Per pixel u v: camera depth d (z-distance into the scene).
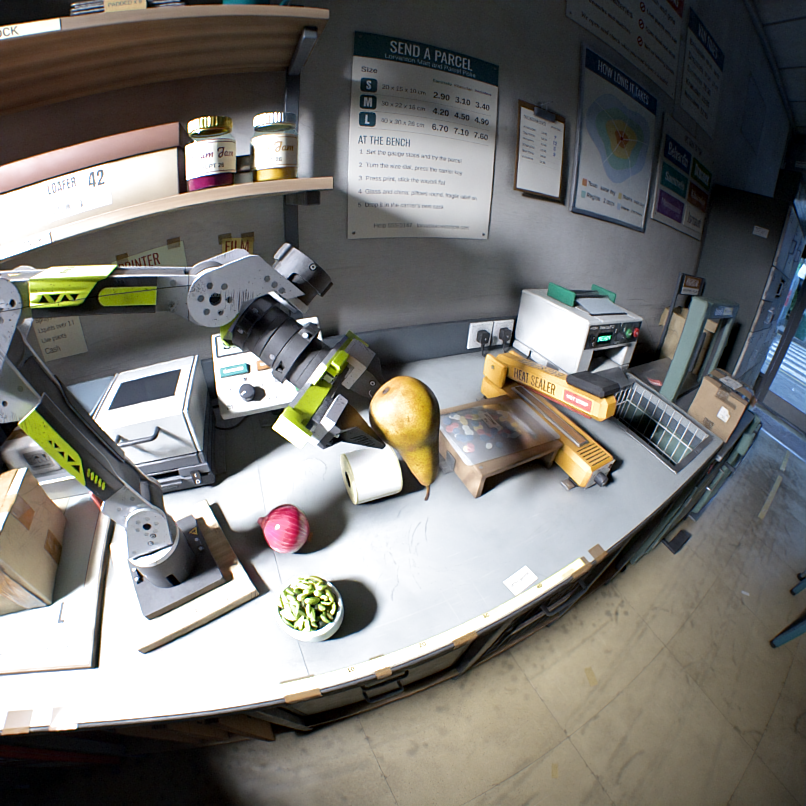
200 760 0.582
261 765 0.616
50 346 0.568
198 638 0.342
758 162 1.359
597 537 0.515
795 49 0.706
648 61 0.716
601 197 1.005
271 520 0.455
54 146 0.364
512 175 0.856
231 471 0.624
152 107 0.429
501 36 0.582
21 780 0.290
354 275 0.857
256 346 0.334
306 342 0.338
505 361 0.797
